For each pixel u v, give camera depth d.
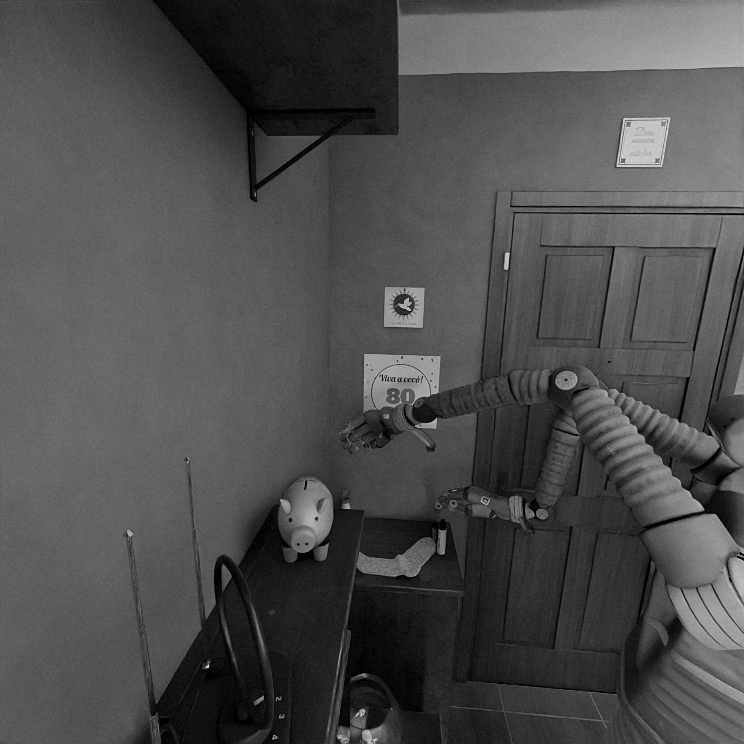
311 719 0.424
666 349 1.389
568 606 1.639
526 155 1.277
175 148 0.439
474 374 1.451
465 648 1.712
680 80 1.199
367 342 1.455
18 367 0.266
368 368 1.475
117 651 0.373
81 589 0.327
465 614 1.673
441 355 1.444
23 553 0.274
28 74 0.265
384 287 1.406
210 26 0.425
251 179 0.650
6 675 0.265
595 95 1.225
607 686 1.713
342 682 0.610
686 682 0.705
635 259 1.322
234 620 0.548
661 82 1.204
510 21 1.197
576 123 1.246
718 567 0.583
